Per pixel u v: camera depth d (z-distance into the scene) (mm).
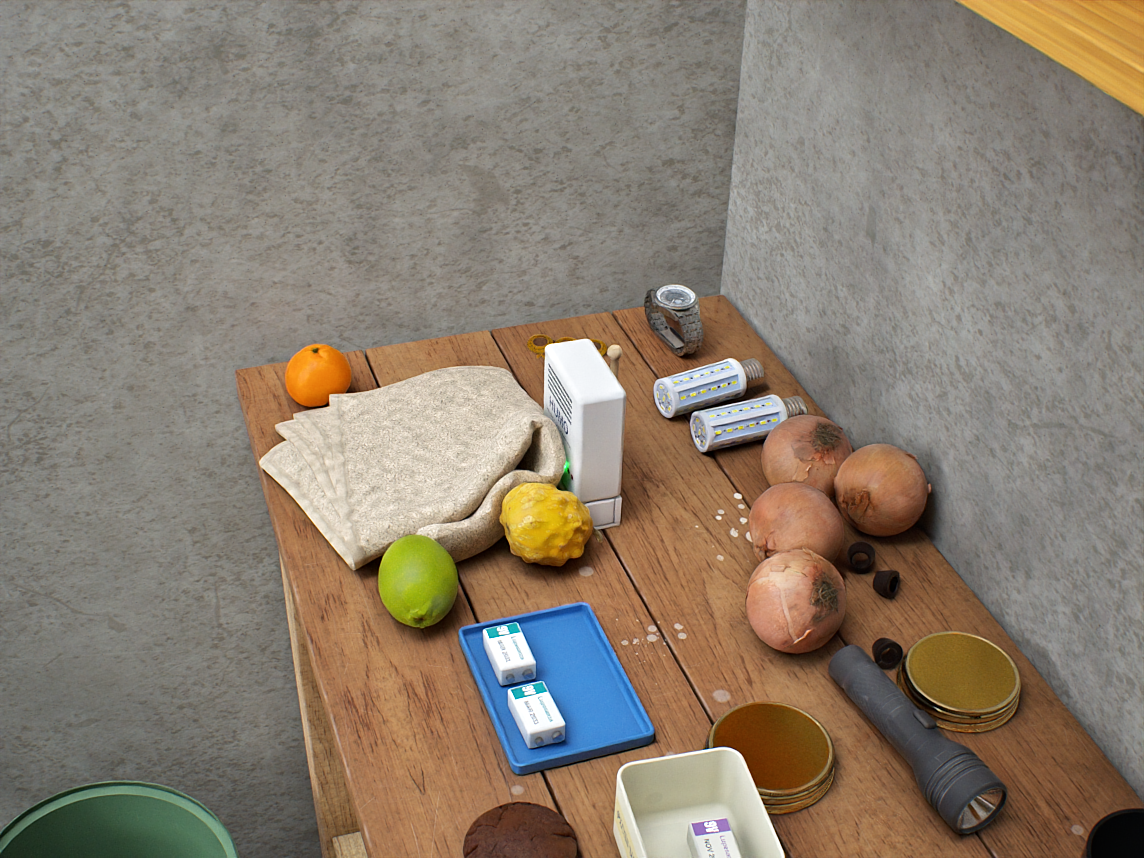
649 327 1392
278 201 1251
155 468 1364
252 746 1621
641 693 986
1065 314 924
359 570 1083
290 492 1147
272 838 1723
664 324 1390
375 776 915
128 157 1178
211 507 1413
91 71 1125
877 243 1148
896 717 931
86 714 1510
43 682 1465
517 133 1293
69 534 1372
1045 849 876
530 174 1322
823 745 926
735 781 876
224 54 1157
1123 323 867
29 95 1117
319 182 1254
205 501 1406
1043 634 1010
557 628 1034
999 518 1043
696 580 1087
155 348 1291
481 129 1278
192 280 1265
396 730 950
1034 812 901
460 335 1369
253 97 1187
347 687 981
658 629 1048
